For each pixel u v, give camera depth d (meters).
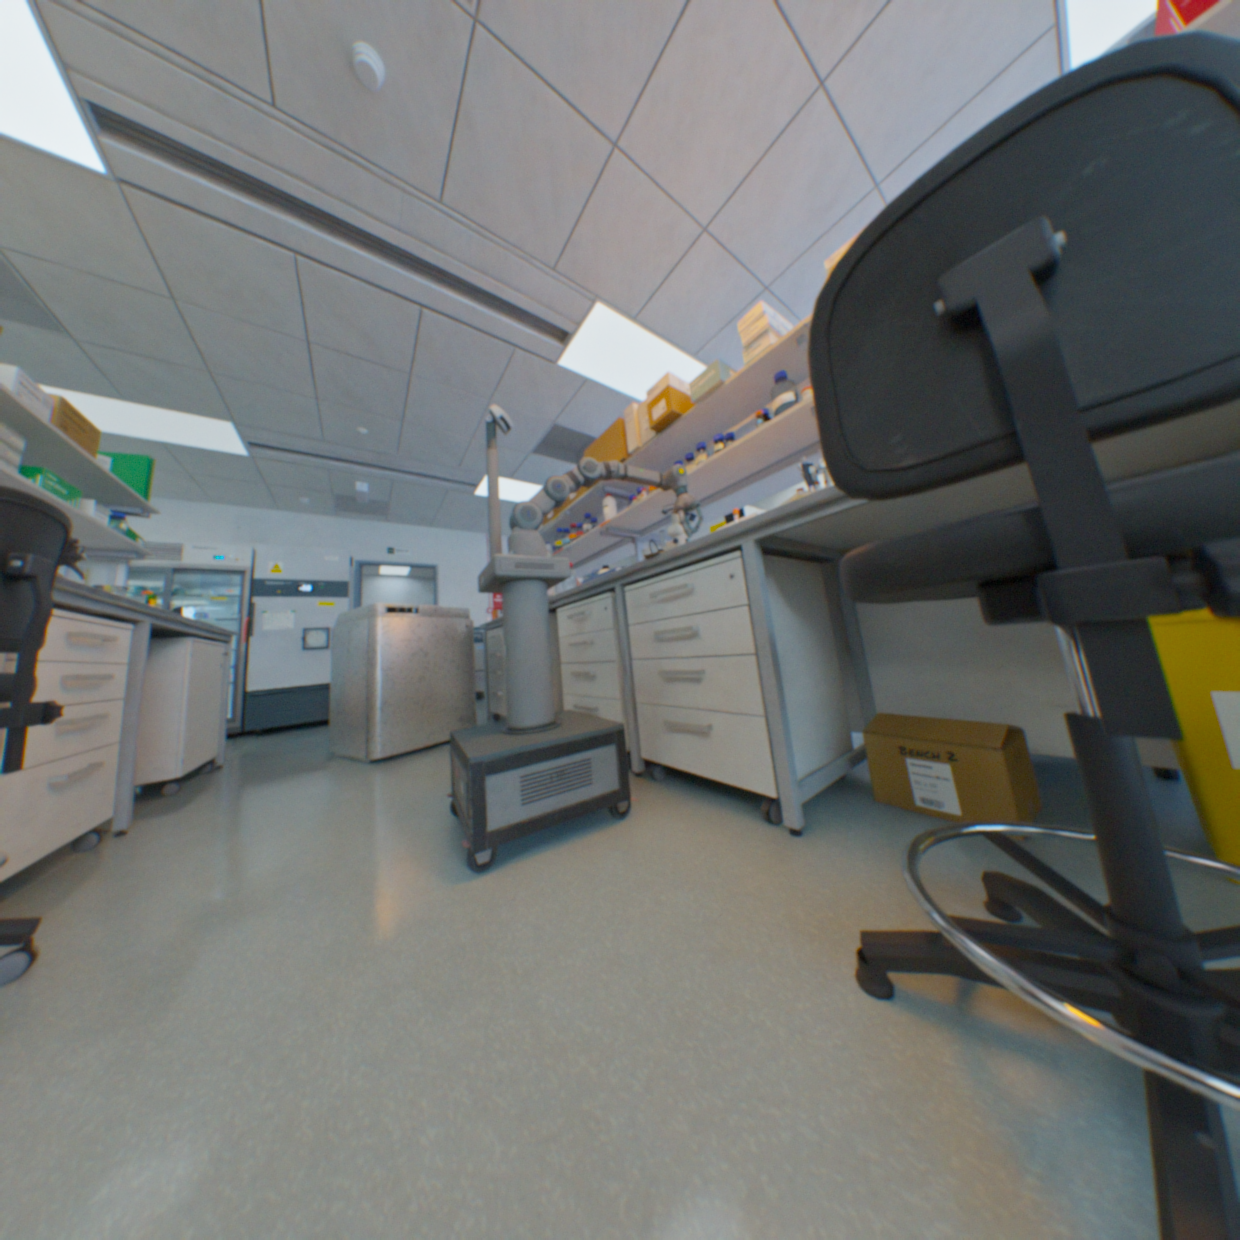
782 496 4.999
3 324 1.871
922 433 0.399
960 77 1.333
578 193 1.622
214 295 1.884
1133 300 0.293
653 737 1.408
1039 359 0.301
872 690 1.381
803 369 1.572
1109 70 0.289
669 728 1.336
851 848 0.868
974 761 0.897
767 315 1.456
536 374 2.685
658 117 1.397
